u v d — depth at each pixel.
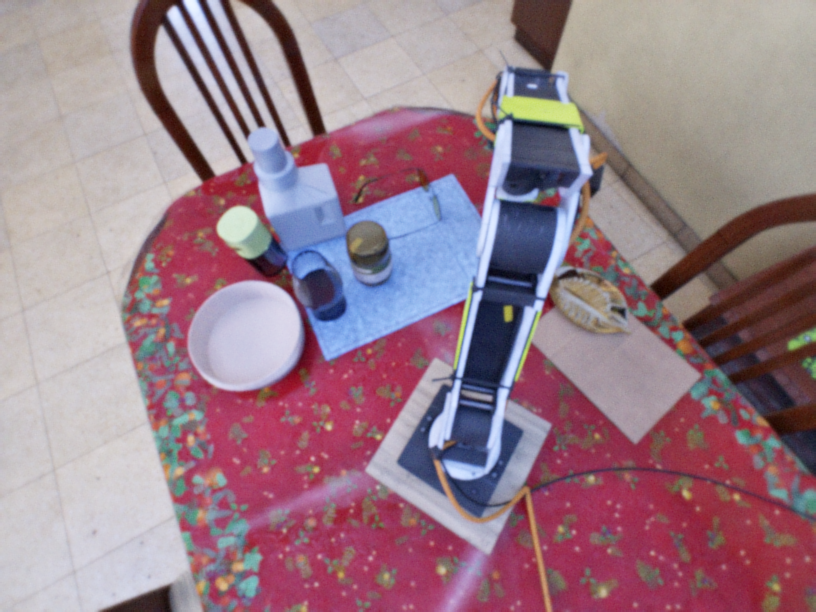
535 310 0.388
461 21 2.235
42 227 1.787
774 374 0.942
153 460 1.395
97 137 1.984
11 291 1.667
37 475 1.388
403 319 0.740
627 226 1.697
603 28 1.569
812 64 1.055
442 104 1.999
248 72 2.129
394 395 0.692
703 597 0.570
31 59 2.222
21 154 1.956
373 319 0.742
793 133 1.155
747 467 0.631
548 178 0.596
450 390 0.660
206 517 0.625
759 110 1.208
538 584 0.581
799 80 1.093
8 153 1.961
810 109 1.098
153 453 1.404
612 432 0.658
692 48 1.305
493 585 0.583
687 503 0.615
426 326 0.738
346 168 0.885
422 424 0.641
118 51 2.227
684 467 0.635
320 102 2.029
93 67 2.181
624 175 1.764
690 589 0.574
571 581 0.582
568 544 0.599
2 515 1.343
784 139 1.181
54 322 1.607
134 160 1.919
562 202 0.359
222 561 0.602
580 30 1.670
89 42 2.262
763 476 0.625
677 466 0.636
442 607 0.574
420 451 0.626
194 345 0.693
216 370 0.717
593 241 0.793
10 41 2.287
